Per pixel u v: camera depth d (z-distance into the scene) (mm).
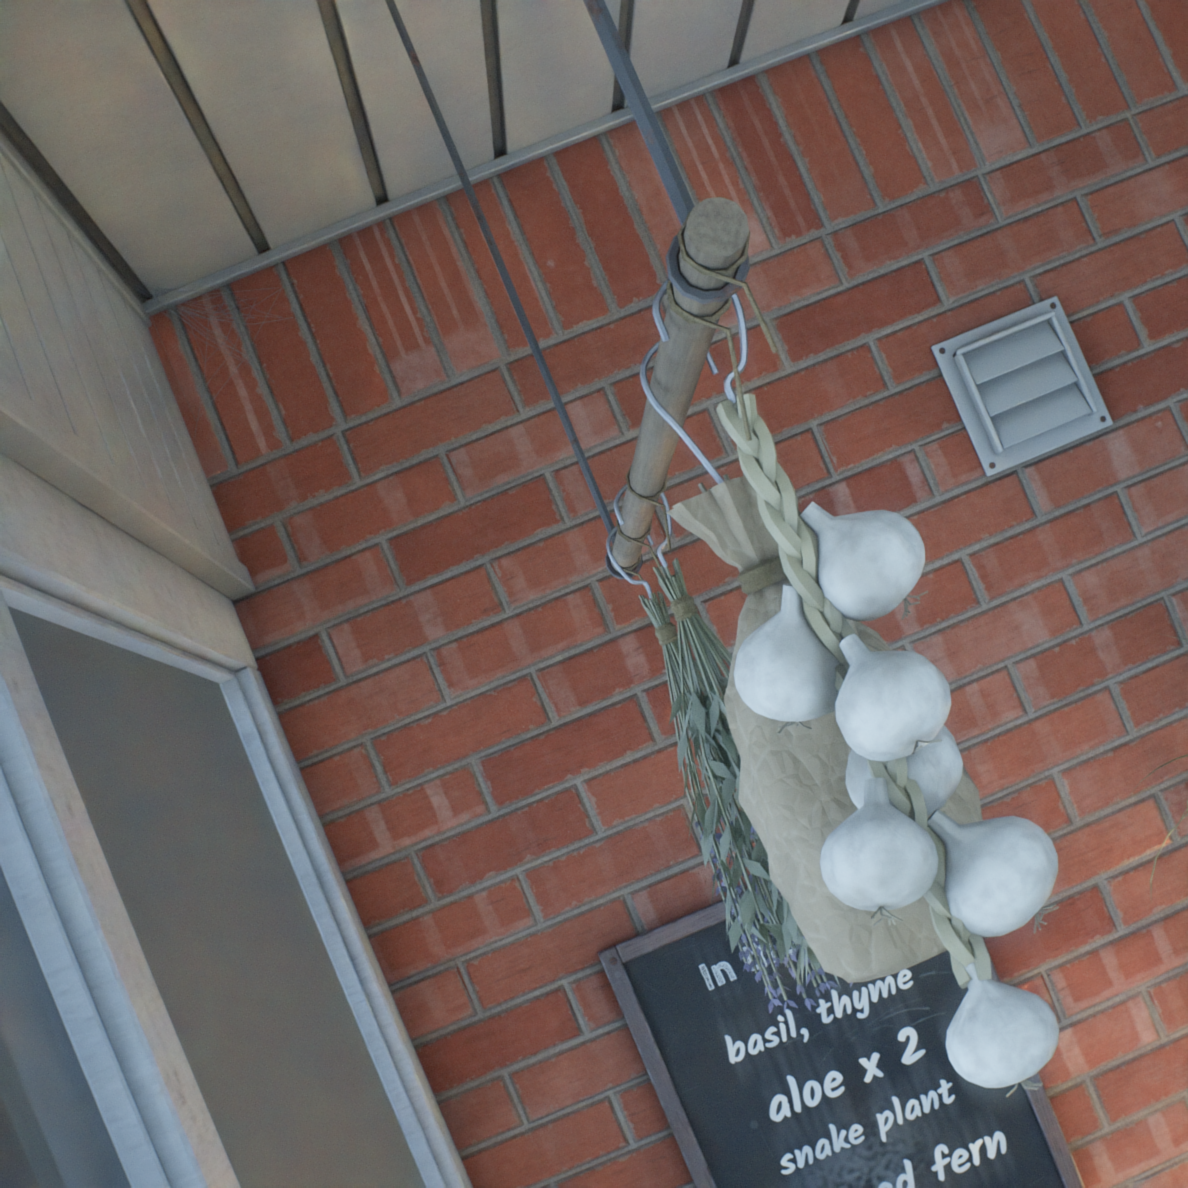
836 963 968
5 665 1226
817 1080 2506
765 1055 2507
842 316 2615
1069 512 2601
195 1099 1249
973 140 2645
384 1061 2413
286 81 2062
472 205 1824
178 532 2031
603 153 2625
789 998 2514
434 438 2584
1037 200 2637
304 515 2570
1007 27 2658
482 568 2571
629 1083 2520
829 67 2645
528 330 1814
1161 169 2646
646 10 2288
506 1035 2518
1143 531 2600
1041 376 2593
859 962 959
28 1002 1134
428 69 2194
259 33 1918
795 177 2629
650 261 2613
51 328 1765
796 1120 2500
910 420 2604
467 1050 2514
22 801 1198
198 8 1808
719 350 2605
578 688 2560
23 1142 1018
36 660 1518
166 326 2587
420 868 2537
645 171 2624
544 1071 2515
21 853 1187
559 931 2532
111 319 2231
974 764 2567
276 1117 1702
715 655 1440
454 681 2557
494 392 2591
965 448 2603
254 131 2159
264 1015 1849
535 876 2537
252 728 2444
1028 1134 2507
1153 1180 2524
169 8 1783
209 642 2192
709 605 2575
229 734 2375
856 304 2617
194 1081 1267
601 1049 2519
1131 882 2558
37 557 1454
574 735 2554
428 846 2538
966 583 2588
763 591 996
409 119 2322
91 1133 1146
